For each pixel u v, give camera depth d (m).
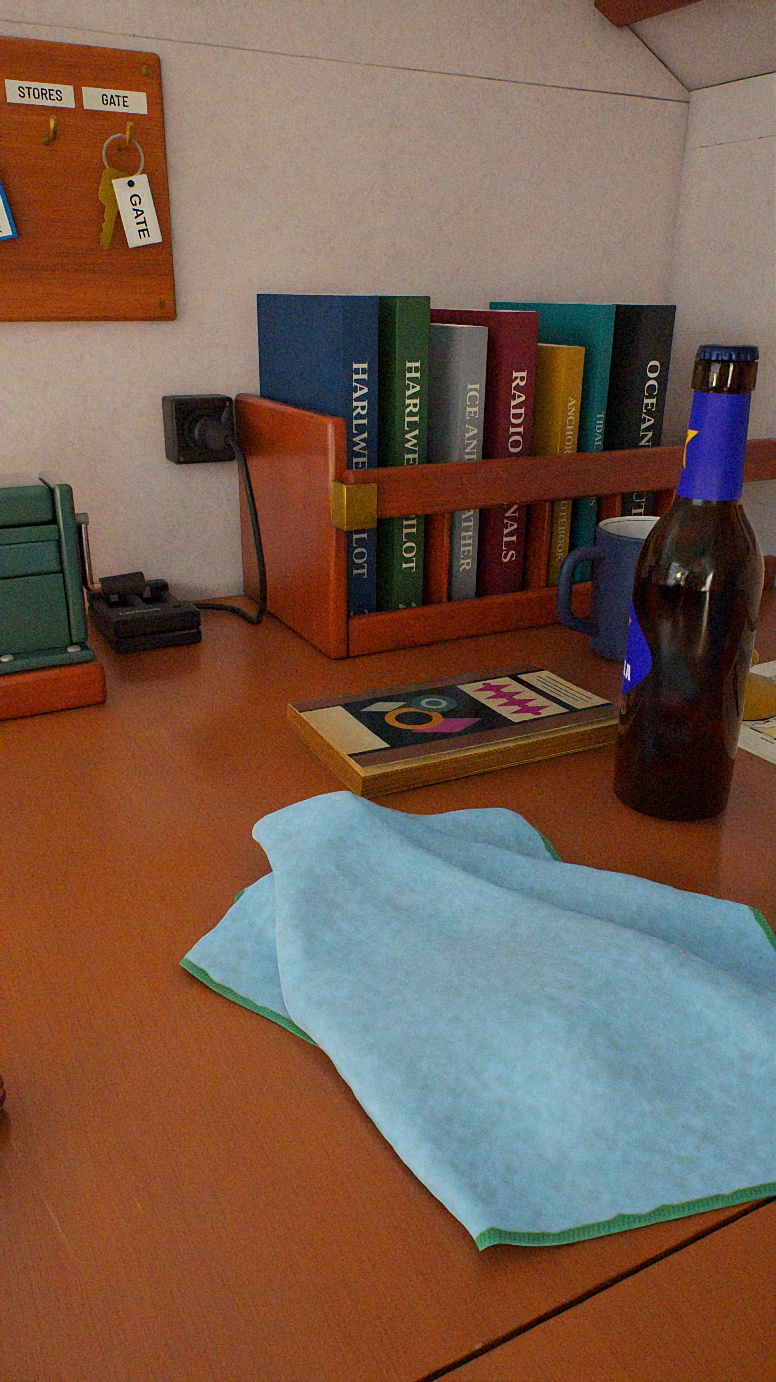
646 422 0.799
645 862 0.466
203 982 0.377
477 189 0.839
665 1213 0.287
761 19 0.768
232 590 0.863
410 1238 0.280
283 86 0.741
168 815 0.503
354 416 0.681
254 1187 0.295
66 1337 0.252
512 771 0.553
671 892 0.422
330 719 0.576
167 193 0.720
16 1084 0.332
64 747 0.576
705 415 0.443
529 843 0.476
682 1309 0.261
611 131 0.878
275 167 0.759
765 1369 0.247
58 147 0.678
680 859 0.469
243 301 0.782
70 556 0.612
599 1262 0.273
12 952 0.398
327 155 0.773
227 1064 0.342
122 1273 0.269
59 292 0.709
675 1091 0.326
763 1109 0.323
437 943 0.382
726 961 0.395
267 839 0.439
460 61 0.795
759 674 0.692
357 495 0.651
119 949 0.400
